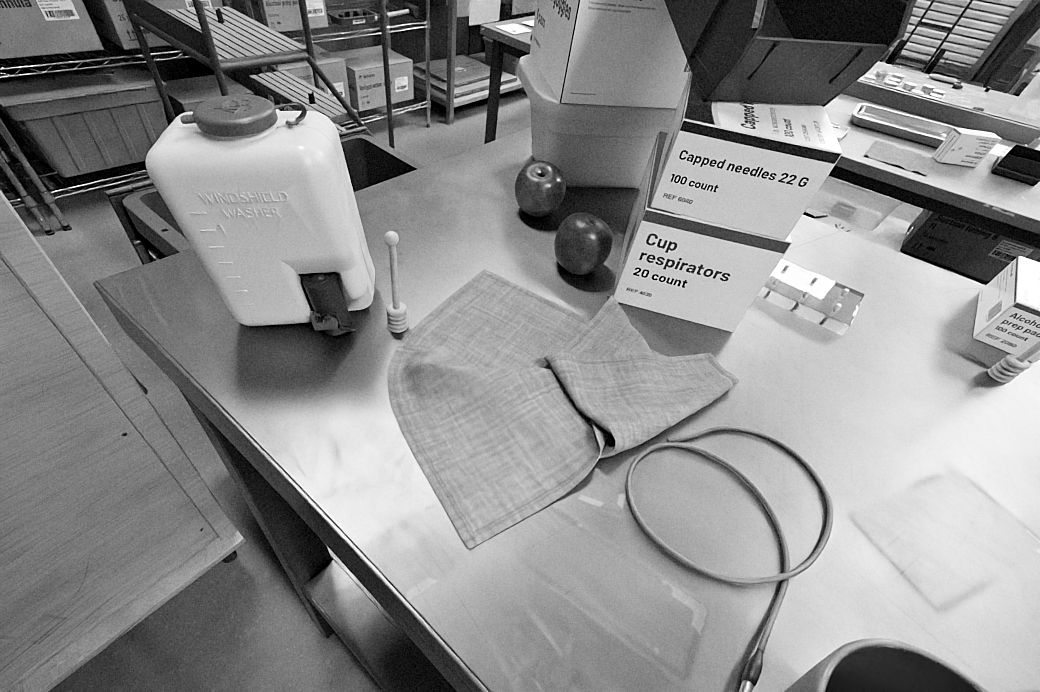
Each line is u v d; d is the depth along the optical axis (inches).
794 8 20.09
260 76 89.72
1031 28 195.38
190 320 18.07
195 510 41.47
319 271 16.69
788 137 16.26
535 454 15.70
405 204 25.59
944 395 20.21
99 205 90.09
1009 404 20.29
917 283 25.99
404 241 23.27
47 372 27.14
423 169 28.50
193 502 40.14
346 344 18.18
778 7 20.88
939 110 71.15
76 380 28.48
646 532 14.37
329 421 15.76
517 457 15.58
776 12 20.77
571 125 25.54
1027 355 20.36
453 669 12.13
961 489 17.02
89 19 75.35
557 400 17.30
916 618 13.76
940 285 26.09
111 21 76.90
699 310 21.13
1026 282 22.74
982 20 221.06
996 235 82.08
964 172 58.89
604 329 20.38
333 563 37.38
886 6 16.52
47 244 81.21
